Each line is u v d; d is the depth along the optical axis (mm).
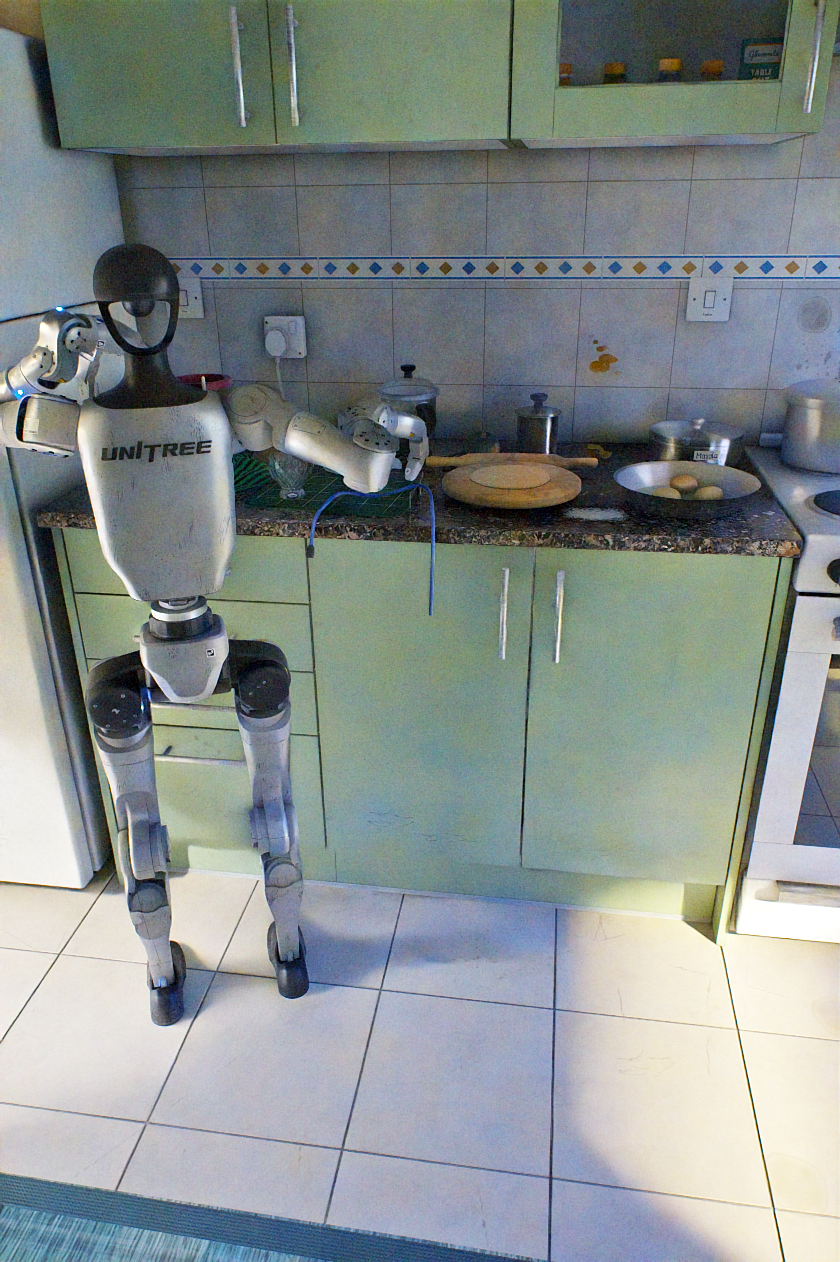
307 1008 1716
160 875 1605
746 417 1963
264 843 1602
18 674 1740
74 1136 1486
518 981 1770
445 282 1939
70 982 1780
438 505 1622
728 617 1549
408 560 1593
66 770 1853
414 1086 1563
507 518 1551
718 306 1871
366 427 1307
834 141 1727
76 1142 1476
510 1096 1543
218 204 1941
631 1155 1446
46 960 1833
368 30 1488
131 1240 1333
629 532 1479
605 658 1616
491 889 1958
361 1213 1368
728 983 1763
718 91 1452
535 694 1667
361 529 1539
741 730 1635
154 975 1692
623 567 1539
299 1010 1712
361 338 2014
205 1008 1719
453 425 2066
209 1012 1710
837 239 1795
